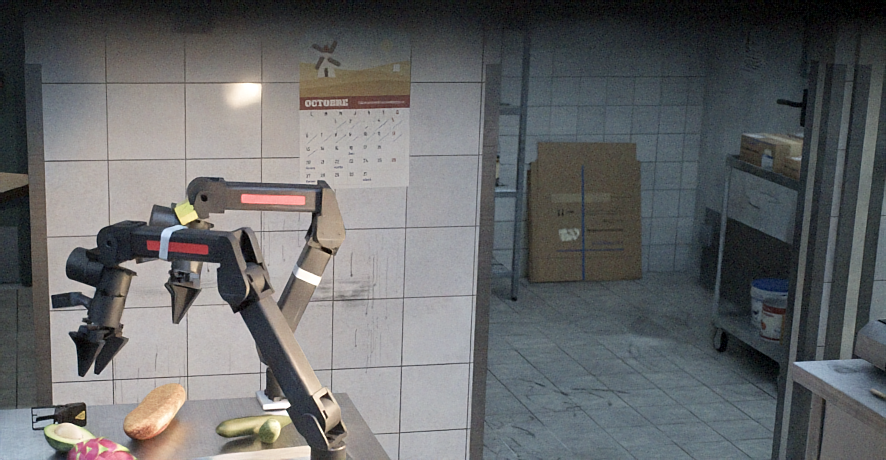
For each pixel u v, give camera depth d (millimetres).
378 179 3942
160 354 3934
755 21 98
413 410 4146
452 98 3936
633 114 7556
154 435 2705
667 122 7610
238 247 2457
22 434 2713
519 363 6169
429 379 4133
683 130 7643
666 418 5529
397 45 92
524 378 5968
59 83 3691
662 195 7711
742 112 7024
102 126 3743
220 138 3820
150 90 3747
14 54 87
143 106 3754
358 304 4026
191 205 2759
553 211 7493
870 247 4327
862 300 4368
